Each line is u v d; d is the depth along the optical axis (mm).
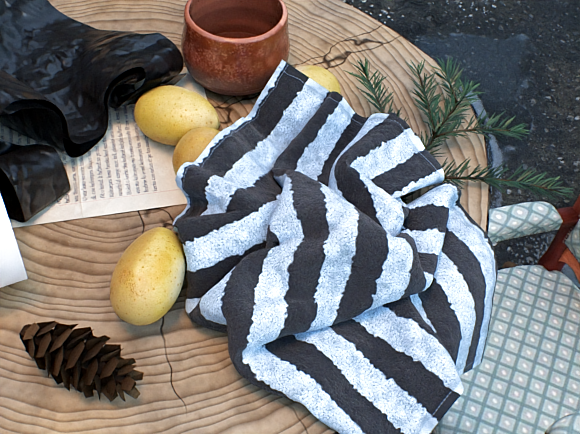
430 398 537
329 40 805
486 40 2546
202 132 635
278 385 528
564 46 2549
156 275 542
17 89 608
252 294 545
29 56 755
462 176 693
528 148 2236
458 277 611
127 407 536
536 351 1464
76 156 668
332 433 532
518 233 1492
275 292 550
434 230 617
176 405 539
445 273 611
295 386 526
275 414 539
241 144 636
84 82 712
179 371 555
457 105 737
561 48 2542
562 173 2180
